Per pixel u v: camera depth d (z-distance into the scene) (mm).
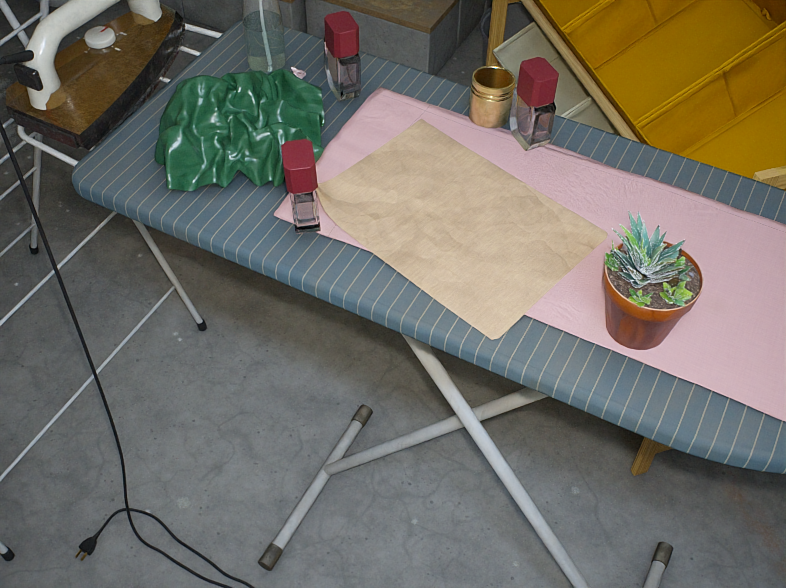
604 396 861
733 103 1514
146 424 1860
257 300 2073
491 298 932
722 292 939
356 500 1755
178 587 1641
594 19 1650
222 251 991
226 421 1866
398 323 925
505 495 1764
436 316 921
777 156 1466
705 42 1632
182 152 1012
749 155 1491
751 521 1734
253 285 2102
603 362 886
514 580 1655
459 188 1035
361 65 1189
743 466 835
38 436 1697
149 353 1975
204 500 1752
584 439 1846
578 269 958
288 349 1985
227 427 1857
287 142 931
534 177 1049
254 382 1929
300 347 1989
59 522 1720
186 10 2758
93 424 1859
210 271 2128
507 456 1819
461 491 1769
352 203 1017
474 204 1018
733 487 1779
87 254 2159
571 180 1046
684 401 858
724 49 1606
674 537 1711
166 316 2041
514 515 1737
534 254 970
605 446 1836
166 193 1032
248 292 2088
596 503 1755
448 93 1153
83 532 1708
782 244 984
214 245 991
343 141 1086
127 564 1668
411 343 1210
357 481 1781
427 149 1076
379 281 951
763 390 862
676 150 1554
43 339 1997
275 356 1973
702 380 870
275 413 1880
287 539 1682
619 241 986
